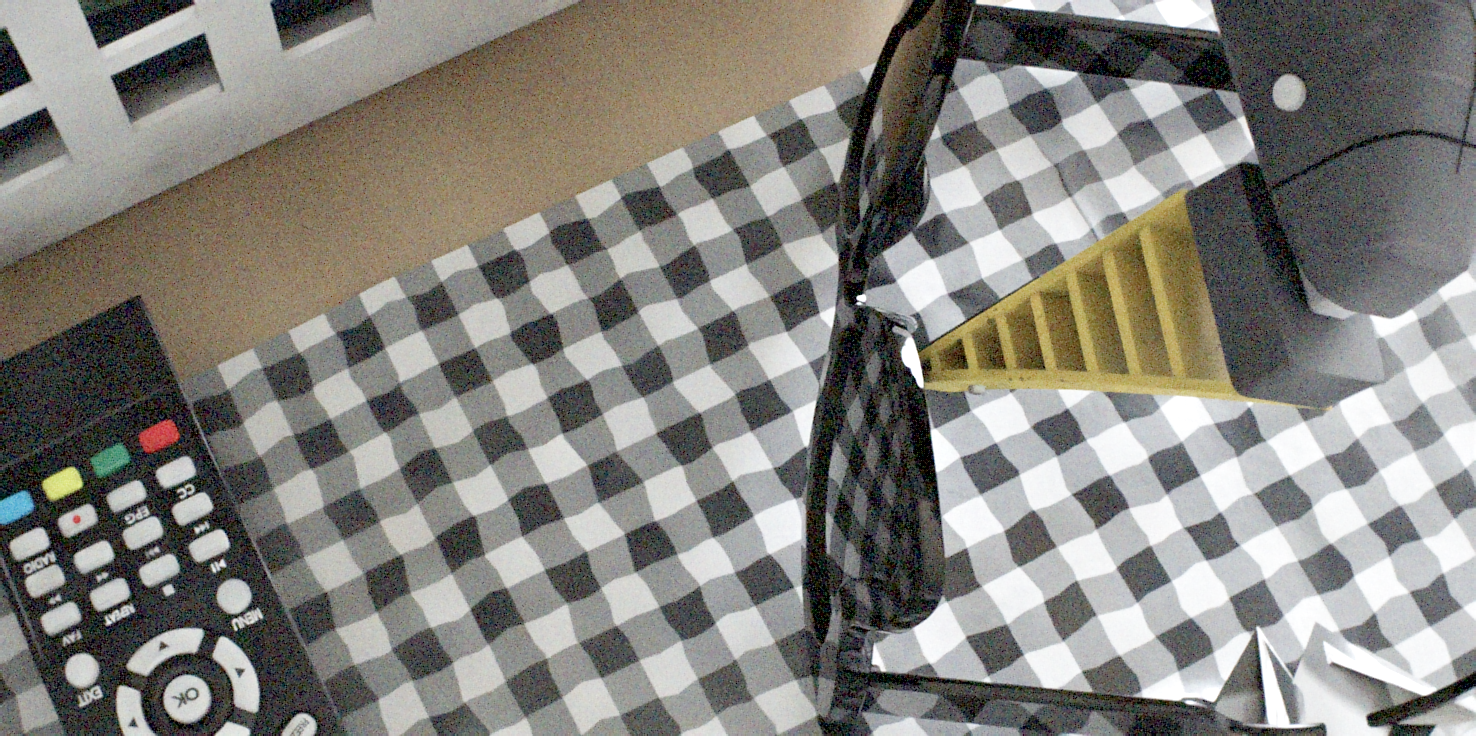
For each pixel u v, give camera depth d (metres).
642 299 0.530
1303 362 0.397
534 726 0.493
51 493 0.489
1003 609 0.503
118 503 0.488
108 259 0.535
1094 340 0.431
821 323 0.528
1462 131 0.389
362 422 0.519
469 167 0.543
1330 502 0.511
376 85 0.543
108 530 0.487
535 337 0.527
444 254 0.535
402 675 0.498
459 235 0.537
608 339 0.527
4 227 0.512
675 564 0.507
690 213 0.538
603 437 0.518
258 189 0.542
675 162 0.543
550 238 0.536
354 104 0.550
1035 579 0.505
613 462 0.516
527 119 0.548
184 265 0.535
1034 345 0.451
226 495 0.490
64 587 0.482
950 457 0.515
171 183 0.536
